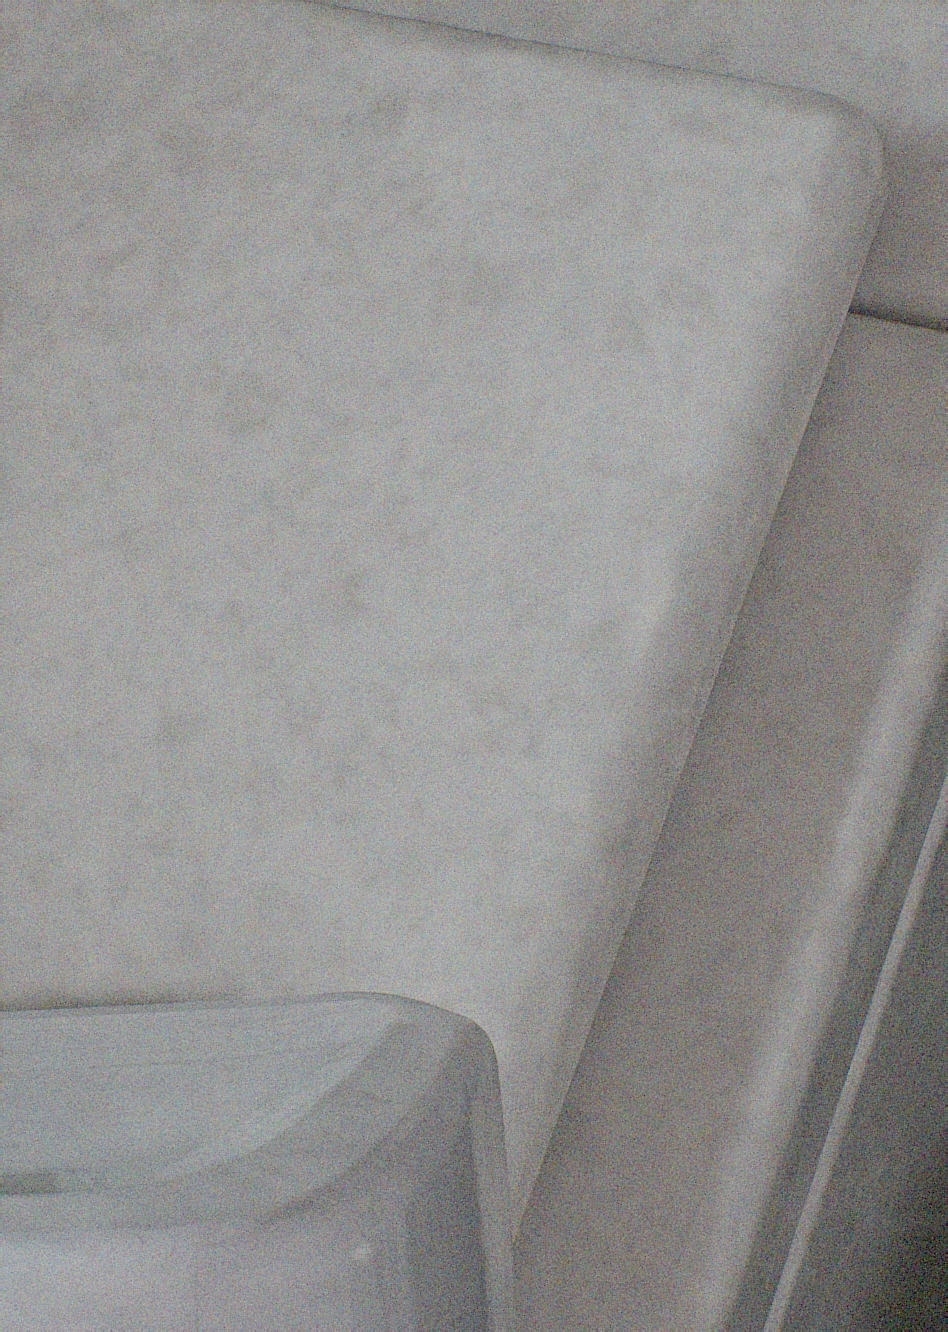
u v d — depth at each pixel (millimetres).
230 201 365
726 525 334
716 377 338
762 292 341
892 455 354
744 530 337
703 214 347
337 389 350
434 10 397
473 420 344
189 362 357
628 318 344
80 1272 177
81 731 341
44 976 330
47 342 363
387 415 347
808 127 348
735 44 383
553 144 356
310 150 365
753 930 335
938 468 352
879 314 367
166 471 352
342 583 340
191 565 346
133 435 355
